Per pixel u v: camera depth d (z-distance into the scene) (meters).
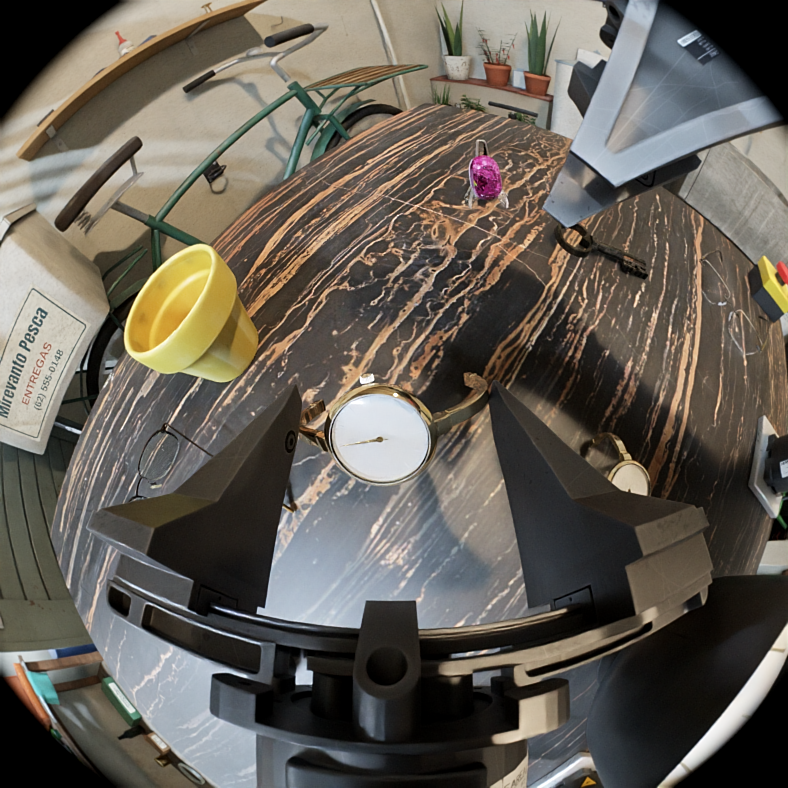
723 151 0.254
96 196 0.420
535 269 0.237
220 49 0.342
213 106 0.522
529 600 0.077
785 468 0.087
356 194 0.310
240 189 0.864
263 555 0.083
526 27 0.478
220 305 0.174
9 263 0.136
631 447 0.176
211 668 0.159
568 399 0.197
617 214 0.251
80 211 0.265
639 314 0.208
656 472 0.165
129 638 0.170
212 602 0.052
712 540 0.130
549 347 0.212
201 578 0.051
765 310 0.168
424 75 0.991
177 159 0.578
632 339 0.202
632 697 0.053
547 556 0.069
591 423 0.188
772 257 0.330
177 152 0.559
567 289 0.226
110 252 0.583
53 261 0.238
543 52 0.572
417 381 0.219
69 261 0.315
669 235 0.232
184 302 0.219
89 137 0.258
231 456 0.075
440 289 0.243
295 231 0.302
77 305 0.321
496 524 0.179
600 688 0.082
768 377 0.150
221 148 0.496
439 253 0.257
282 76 0.438
